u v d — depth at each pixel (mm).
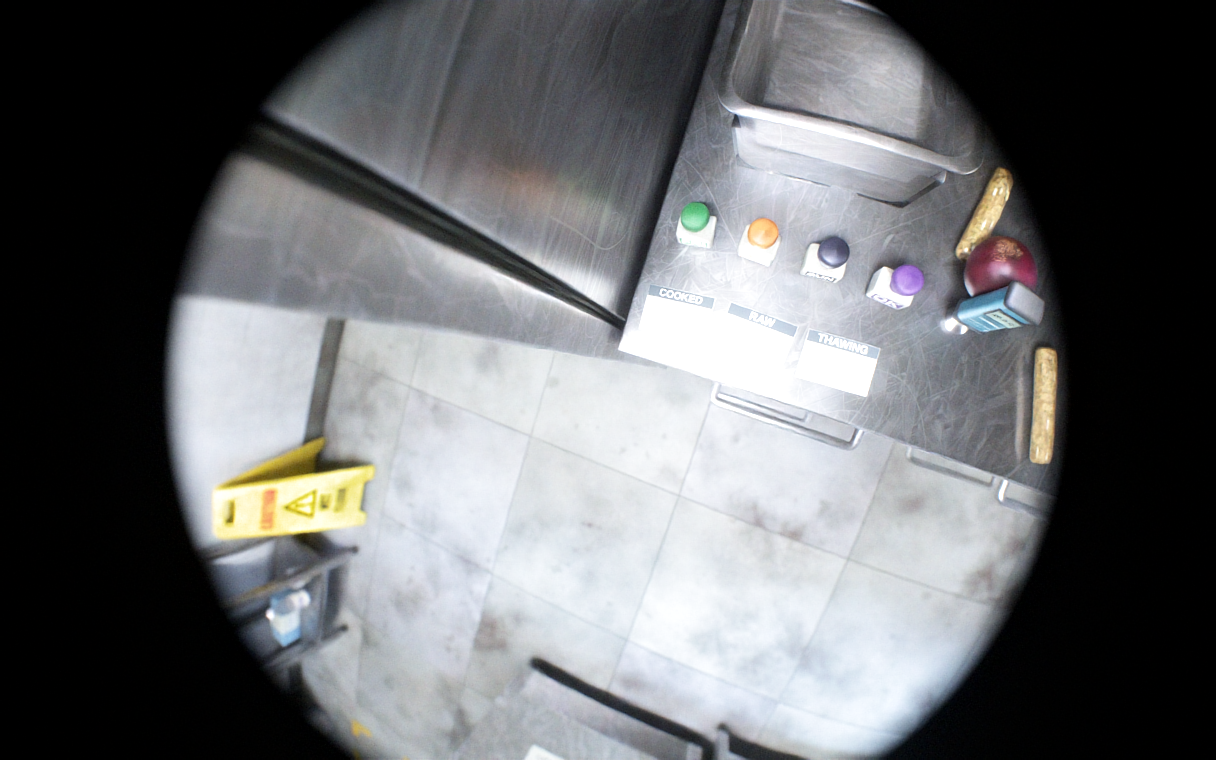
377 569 1726
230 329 1252
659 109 428
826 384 475
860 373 465
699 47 489
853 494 1232
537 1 191
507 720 1153
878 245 458
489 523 1565
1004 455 424
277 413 1538
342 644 1816
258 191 107
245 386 1369
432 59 149
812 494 1265
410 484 1659
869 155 365
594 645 1465
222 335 1227
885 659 1203
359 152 136
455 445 1596
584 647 1476
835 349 472
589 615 1467
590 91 279
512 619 1551
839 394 475
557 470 1486
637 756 1153
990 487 779
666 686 1398
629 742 1229
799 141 389
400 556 1687
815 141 378
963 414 437
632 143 389
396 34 128
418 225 192
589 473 1455
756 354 495
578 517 1469
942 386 443
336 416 1763
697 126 509
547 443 1495
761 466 1304
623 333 541
